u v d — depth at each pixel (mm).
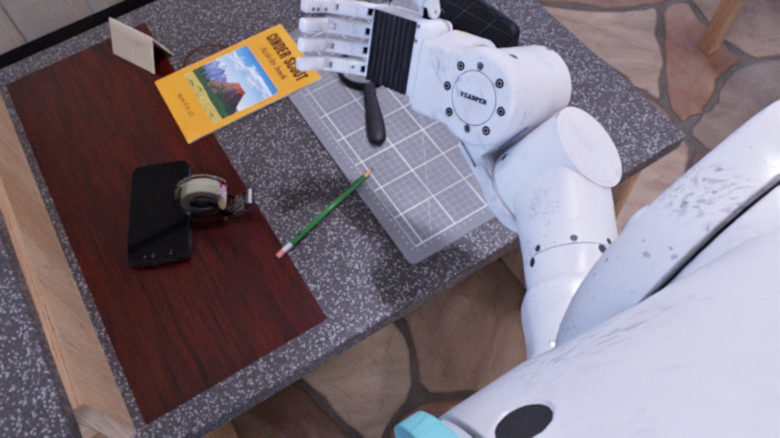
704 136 1798
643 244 135
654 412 72
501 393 91
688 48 1967
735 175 128
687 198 132
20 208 743
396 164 869
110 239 834
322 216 827
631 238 139
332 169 874
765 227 125
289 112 928
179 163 870
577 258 468
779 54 1940
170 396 726
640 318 98
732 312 95
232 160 889
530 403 83
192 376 737
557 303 451
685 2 2072
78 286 803
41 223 800
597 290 143
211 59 982
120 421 673
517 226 536
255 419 1463
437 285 781
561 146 504
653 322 95
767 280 104
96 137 921
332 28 664
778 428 71
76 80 980
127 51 984
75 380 607
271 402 1481
